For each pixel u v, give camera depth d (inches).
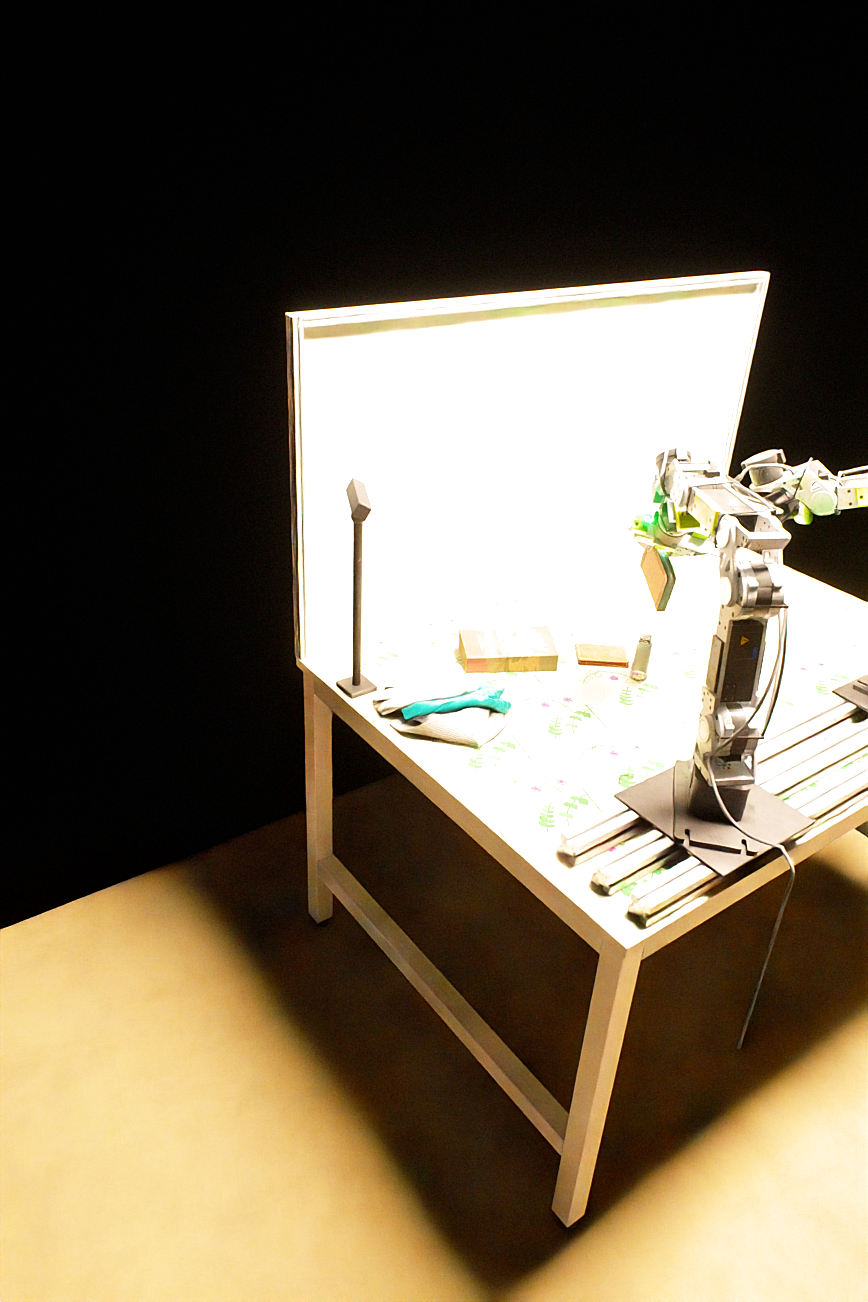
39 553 77.73
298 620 77.56
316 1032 83.42
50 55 63.59
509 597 90.92
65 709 85.24
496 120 85.05
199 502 84.17
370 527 78.50
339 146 77.73
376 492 77.31
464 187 86.07
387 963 90.31
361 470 75.51
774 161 107.74
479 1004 86.84
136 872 98.08
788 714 76.11
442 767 67.92
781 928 96.73
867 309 106.79
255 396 82.93
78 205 68.43
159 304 74.76
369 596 81.66
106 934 91.54
